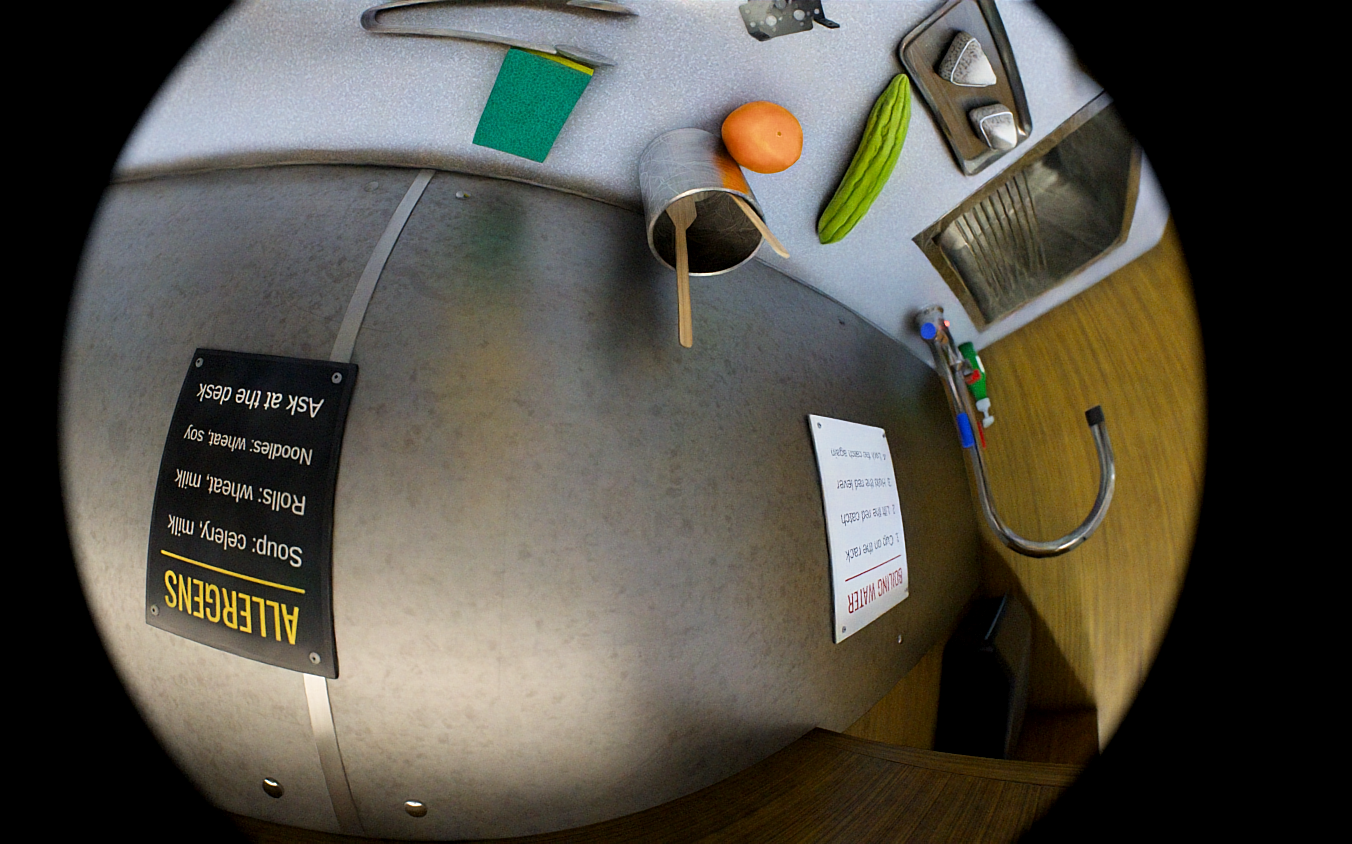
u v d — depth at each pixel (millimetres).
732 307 296
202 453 87
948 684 265
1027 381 401
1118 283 187
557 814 104
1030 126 102
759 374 278
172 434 77
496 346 190
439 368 172
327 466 125
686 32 134
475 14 105
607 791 120
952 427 542
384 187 189
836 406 319
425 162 207
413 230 190
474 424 171
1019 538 251
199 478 83
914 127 166
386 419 150
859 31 107
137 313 68
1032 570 335
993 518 292
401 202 190
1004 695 183
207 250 106
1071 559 263
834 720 192
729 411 248
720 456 231
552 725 129
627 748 136
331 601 108
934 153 182
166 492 68
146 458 65
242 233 124
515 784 106
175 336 88
